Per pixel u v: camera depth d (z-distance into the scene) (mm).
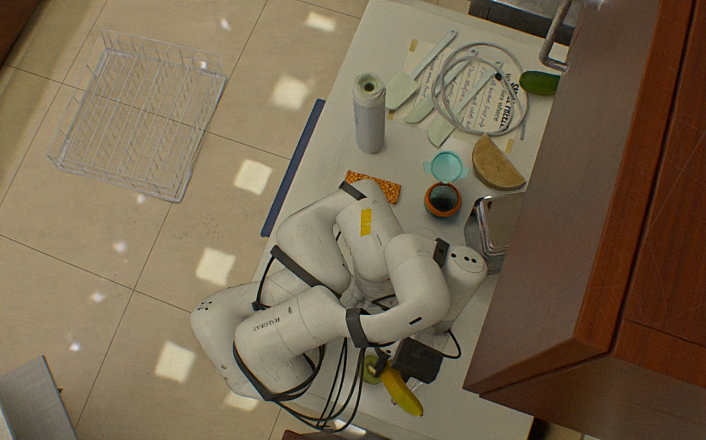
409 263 1001
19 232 2378
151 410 2200
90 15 2613
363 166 1513
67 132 2478
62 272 2334
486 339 643
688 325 305
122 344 2261
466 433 1355
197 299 2297
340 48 2537
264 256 1464
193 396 2210
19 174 2439
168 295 2303
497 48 1584
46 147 2464
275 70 2520
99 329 2277
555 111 725
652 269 312
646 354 302
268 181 2403
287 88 2499
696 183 323
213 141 2450
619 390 378
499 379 529
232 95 2497
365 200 1160
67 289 2317
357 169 1512
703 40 344
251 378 1071
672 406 368
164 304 2295
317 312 1022
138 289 2311
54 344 2266
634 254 318
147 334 2269
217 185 2404
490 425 1357
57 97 2519
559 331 340
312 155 1523
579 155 466
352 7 2584
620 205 324
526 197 729
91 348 2260
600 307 311
